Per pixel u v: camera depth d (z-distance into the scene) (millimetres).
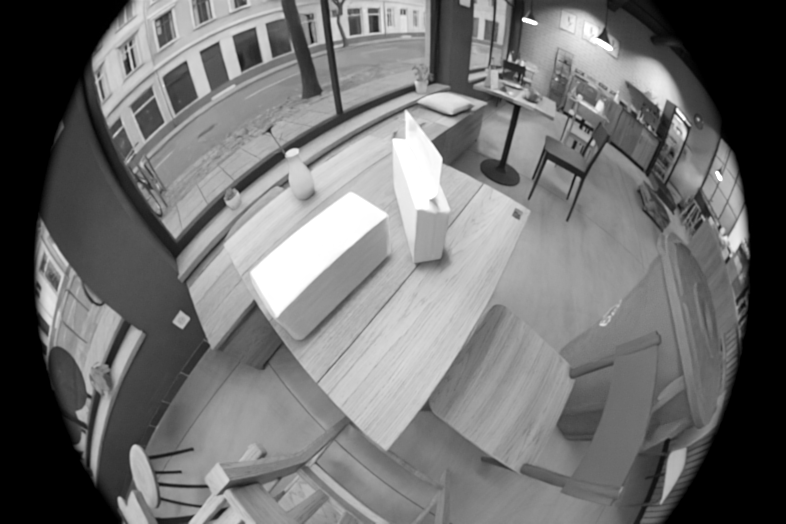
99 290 319
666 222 1339
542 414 480
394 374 331
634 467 413
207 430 784
